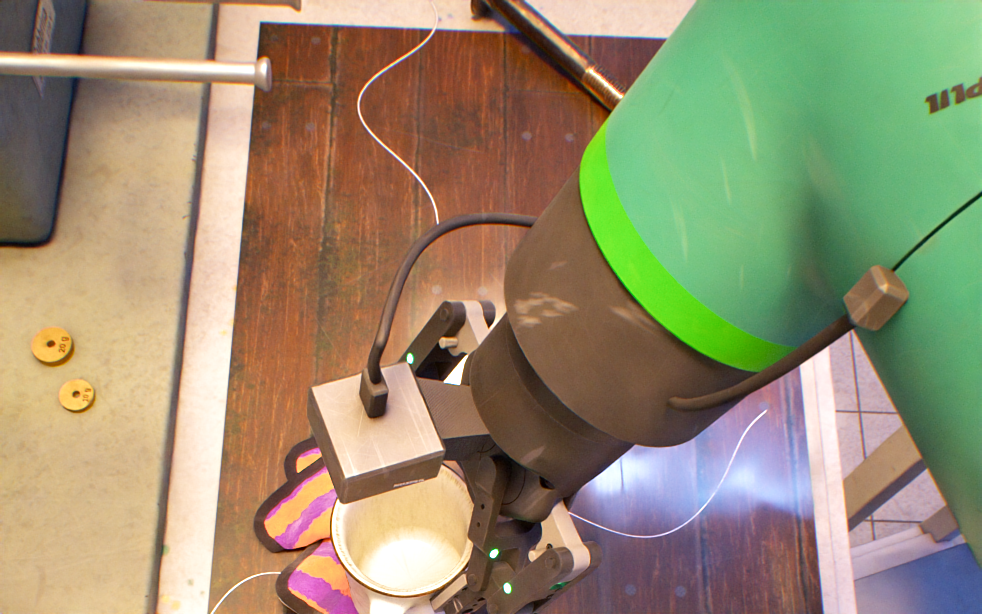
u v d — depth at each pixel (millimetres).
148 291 663
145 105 706
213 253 698
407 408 373
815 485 657
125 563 608
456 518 531
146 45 721
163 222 678
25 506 617
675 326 305
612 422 346
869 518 1628
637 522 645
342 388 372
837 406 1686
